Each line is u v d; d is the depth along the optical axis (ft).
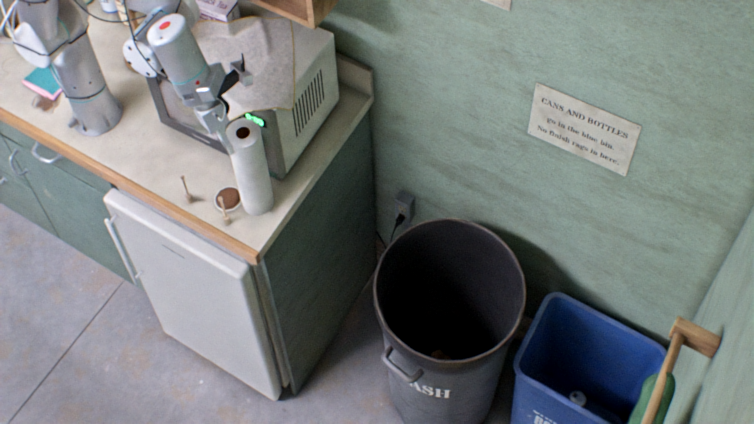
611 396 9.271
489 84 7.454
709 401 4.664
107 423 9.674
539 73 7.025
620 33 6.282
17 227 11.303
